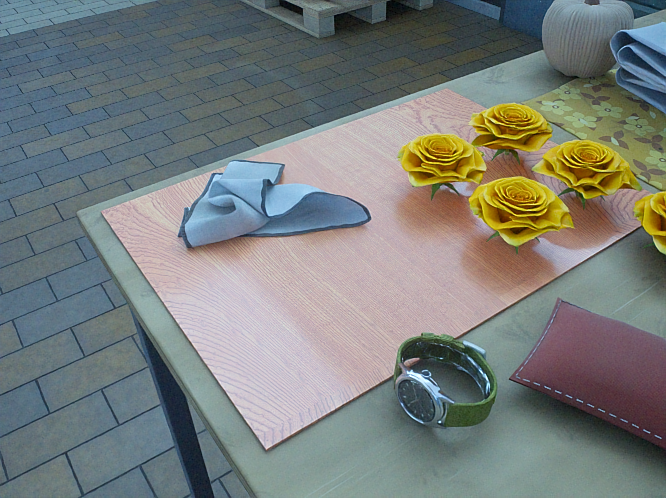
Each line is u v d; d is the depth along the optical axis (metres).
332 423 0.427
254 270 0.548
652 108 0.779
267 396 0.442
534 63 0.894
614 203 0.616
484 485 0.388
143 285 0.540
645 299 0.513
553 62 0.848
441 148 0.617
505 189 0.554
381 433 0.419
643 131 0.732
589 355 0.420
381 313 0.504
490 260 0.552
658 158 0.684
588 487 0.384
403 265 0.549
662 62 0.734
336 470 0.399
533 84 0.839
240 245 0.576
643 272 0.539
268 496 0.385
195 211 0.602
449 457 0.404
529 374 0.432
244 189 0.592
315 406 0.435
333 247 0.571
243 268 0.551
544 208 0.531
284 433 0.418
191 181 0.663
